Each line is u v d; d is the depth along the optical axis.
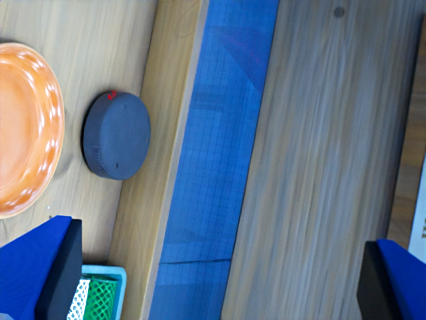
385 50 0.832
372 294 0.131
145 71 0.943
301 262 0.853
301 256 0.854
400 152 0.809
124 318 0.911
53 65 0.810
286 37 0.900
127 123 0.864
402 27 0.825
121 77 0.909
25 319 0.114
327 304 0.830
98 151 0.841
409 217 0.785
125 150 0.868
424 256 0.770
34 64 0.754
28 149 0.784
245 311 0.882
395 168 0.810
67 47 0.824
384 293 0.124
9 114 0.752
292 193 0.870
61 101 0.782
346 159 0.841
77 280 0.148
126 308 0.912
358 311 0.810
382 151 0.820
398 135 0.812
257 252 0.884
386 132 0.820
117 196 0.936
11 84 0.750
